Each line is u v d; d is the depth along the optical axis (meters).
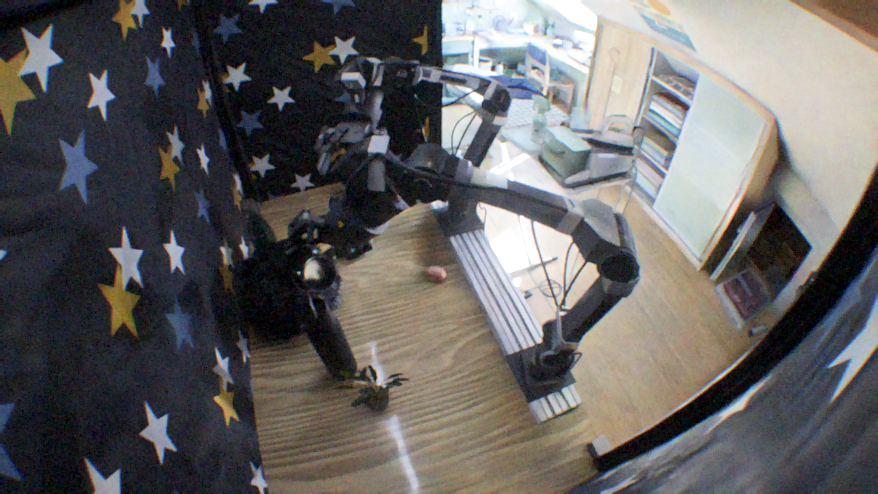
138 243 0.409
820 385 0.069
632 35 1.973
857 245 0.106
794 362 0.152
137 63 0.390
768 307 1.821
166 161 0.542
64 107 0.199
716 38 1.049
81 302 0.239
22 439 0.071
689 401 0.356
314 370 0.799
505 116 0.873
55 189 0.201
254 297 0.707
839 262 0.131
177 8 0.525
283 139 1.094
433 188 0.423
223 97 0.873
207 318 0.624
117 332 0.305
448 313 0.913
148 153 0.465
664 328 1.820
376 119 0.672
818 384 0.073
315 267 0.524
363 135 0.650
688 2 0.957
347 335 0.868
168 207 0.537
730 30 0.854
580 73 2.777
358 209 0.481
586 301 0.553
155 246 0.466
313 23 0.854
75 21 0.164
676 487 0.142
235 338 0.752
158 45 0.465
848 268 0.116
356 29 0.914
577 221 0.421
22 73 0.097
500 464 0.647
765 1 0.445
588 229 0.419
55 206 0.202
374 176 0.435
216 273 0.737
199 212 0.696
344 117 0.660
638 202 2.596
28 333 0.128
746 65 0.996
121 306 0.330
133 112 0.401
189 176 0.659
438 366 0.812
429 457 0.663
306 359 0.819
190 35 0.644
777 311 1.762
